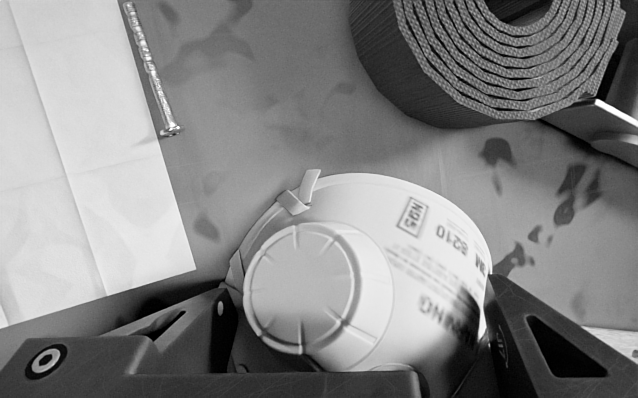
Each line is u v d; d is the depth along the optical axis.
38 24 0.124
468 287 0.122
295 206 0.137
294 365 0.107
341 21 0.150
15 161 0.126
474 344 0.122
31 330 0.131
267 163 0.147
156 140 0.136
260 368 0.128
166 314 0.112
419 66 0.121
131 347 0.082
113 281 0.136
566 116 0.160
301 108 0.149
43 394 0.075
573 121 0.163
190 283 0.143
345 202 0.132
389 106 0.158
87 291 0.134
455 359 0.113
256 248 0.140
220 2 0.138
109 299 0.137
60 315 0.133
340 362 0.104
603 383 0.085
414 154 0.163
